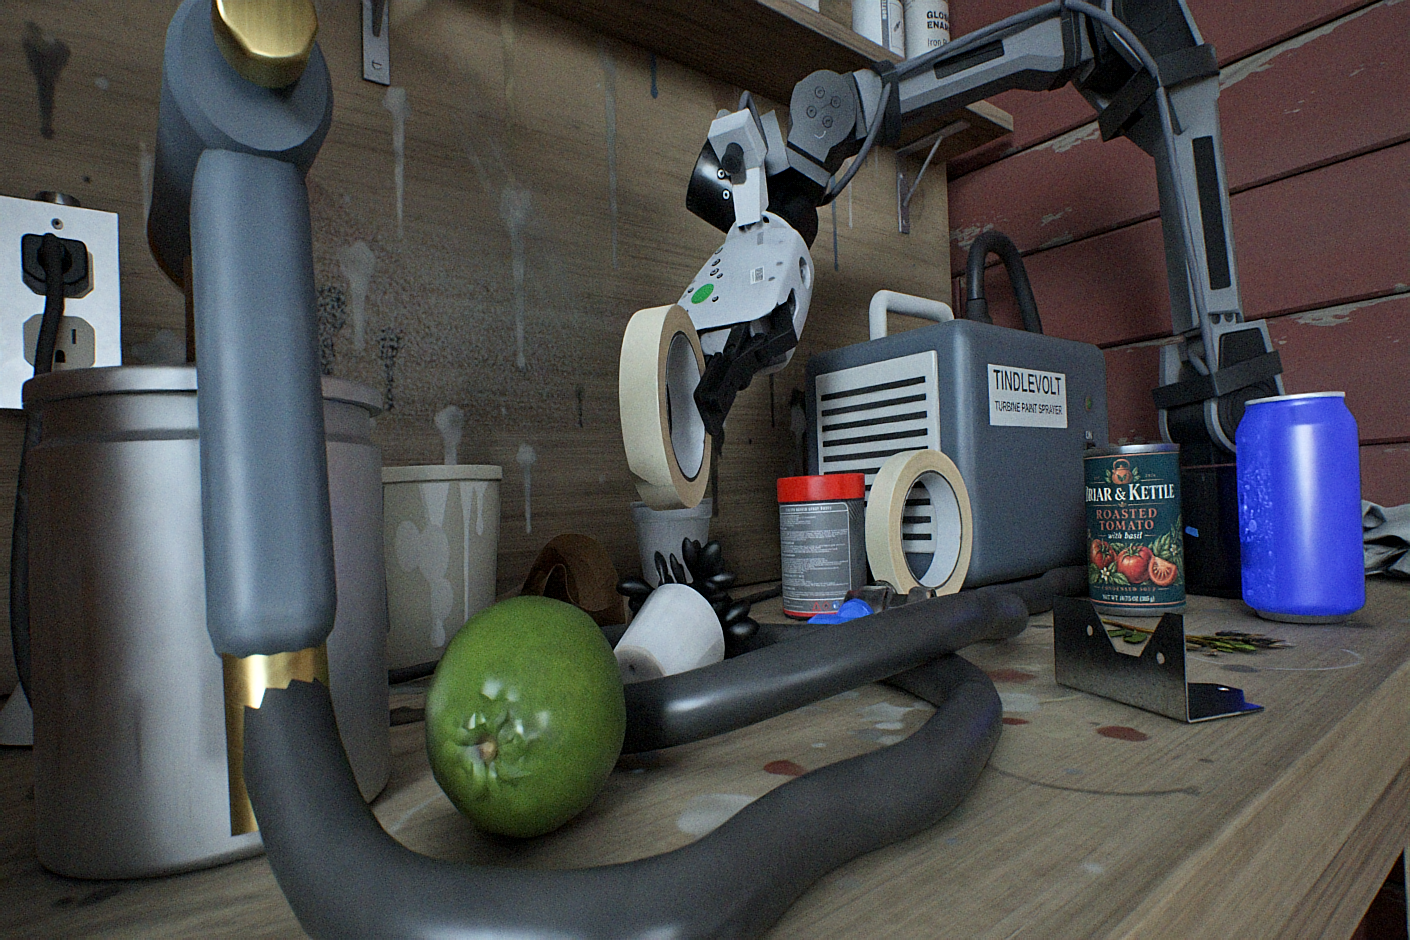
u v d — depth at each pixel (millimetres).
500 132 708
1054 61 644
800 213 648
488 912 148
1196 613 555
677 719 283
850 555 619
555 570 608
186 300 268
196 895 212
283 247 194
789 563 633
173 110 192
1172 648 316
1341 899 403
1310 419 486
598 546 616
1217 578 629
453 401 673
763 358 554
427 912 149
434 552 503
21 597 356
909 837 225
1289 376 849
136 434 224
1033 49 643
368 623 272
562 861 222
